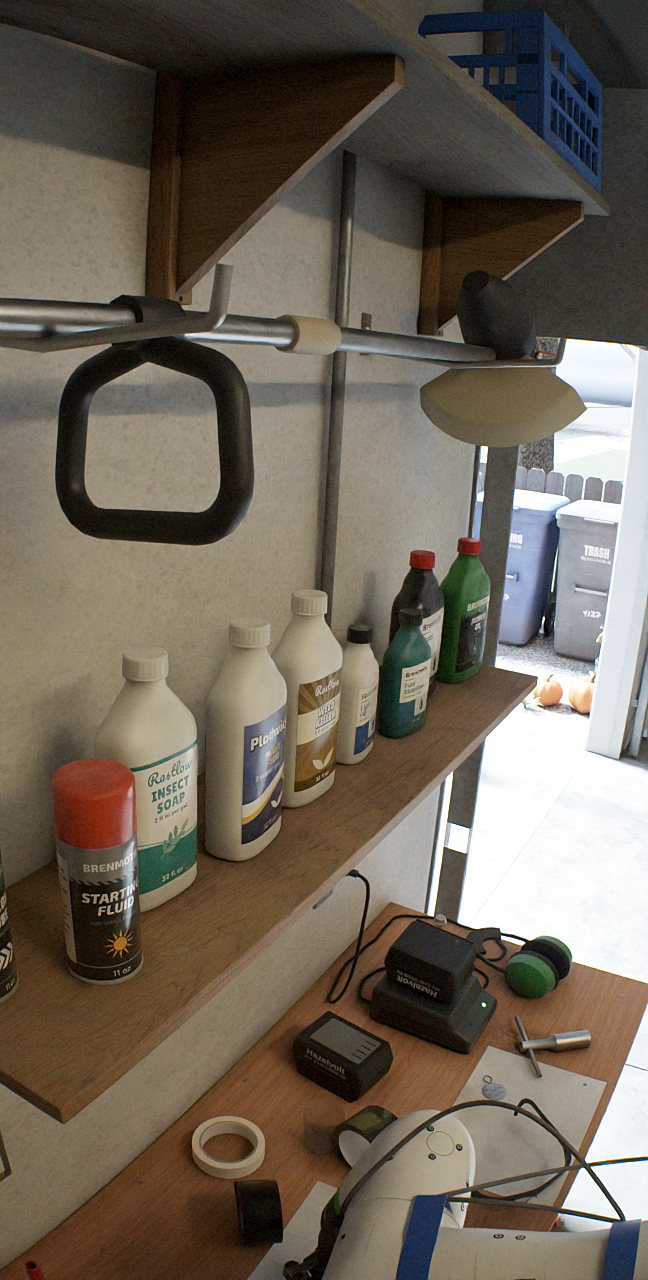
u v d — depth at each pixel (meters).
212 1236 0.968
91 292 0.751
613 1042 1.347
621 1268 0.493
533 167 1.002
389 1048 1.270
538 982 1.434
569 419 1.243
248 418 0.592
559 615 5.950
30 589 0.766
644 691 4.379
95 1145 1.006
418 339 1.003
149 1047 0.631
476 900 3.217
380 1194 0.643
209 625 1.019
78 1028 0.629
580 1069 1.289
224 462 0.592
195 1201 1.026
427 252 1.305
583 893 3.264
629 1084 2.265
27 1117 0.880
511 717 4.965
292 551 1.149
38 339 0.541
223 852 0.873
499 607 1.658
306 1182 1.071
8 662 0.760
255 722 0.834
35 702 0.798
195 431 0.925
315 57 0.659
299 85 0.686
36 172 0.661
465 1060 1.319
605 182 1.350
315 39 0.612
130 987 0.682
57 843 0.657
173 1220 0.990
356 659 1.079
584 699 4.966
